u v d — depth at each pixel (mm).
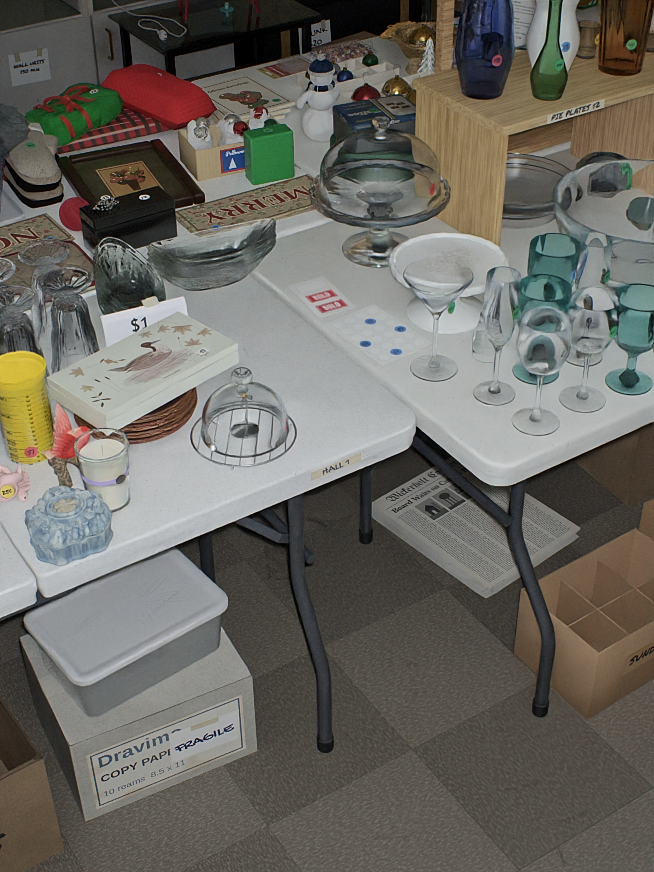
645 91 2261
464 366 1989
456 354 2016
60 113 2611
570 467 2973
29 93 4372
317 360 2008
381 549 2754
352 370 1984
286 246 2306
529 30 2274
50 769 2293
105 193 2462
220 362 1854
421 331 2072
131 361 1828
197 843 2165
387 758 2305
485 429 1857
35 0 4480
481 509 2810
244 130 2520
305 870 2120
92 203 2406
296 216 2399
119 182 2500
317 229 2357
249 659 2503
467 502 2830
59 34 4323
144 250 2301
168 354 1841
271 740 2341
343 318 2104
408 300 2150
